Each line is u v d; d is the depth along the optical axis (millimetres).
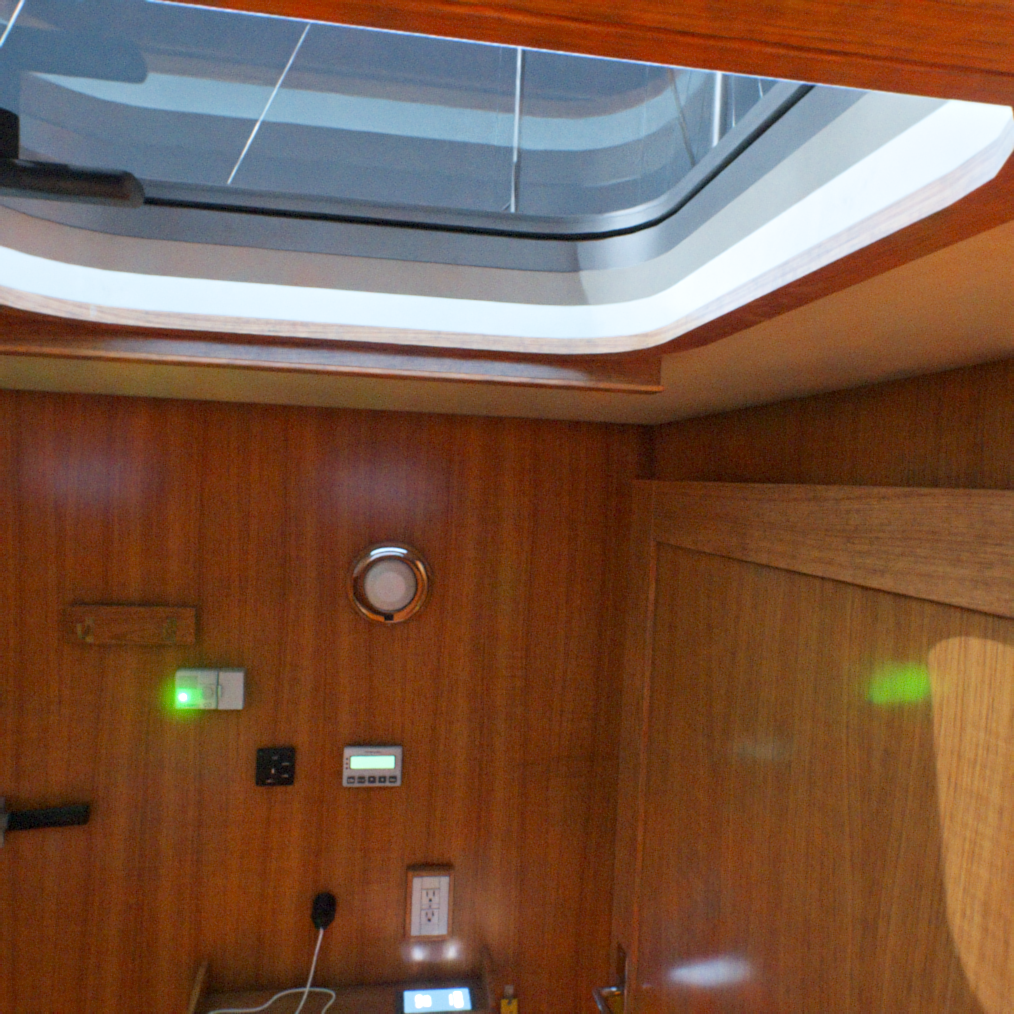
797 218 418
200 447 1465
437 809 1554
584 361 733
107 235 632
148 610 1443
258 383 1136
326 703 1516
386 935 1549
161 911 1485
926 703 682
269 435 1482
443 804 1556
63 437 1430
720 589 1047
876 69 163
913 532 691
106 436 1441
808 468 997
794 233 420
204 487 1469
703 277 543
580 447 1570
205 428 1465
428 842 1554
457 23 153
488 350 689
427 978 1564
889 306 511
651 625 1259
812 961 827
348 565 1512
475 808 1565
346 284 665
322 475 1499
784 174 434
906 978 695
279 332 657
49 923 1457
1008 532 594
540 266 689
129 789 1469
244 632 1489
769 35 152
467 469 1539
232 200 649
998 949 603
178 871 1487
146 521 1456
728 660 1020
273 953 1518
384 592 1471
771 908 904
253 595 1488
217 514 1474
